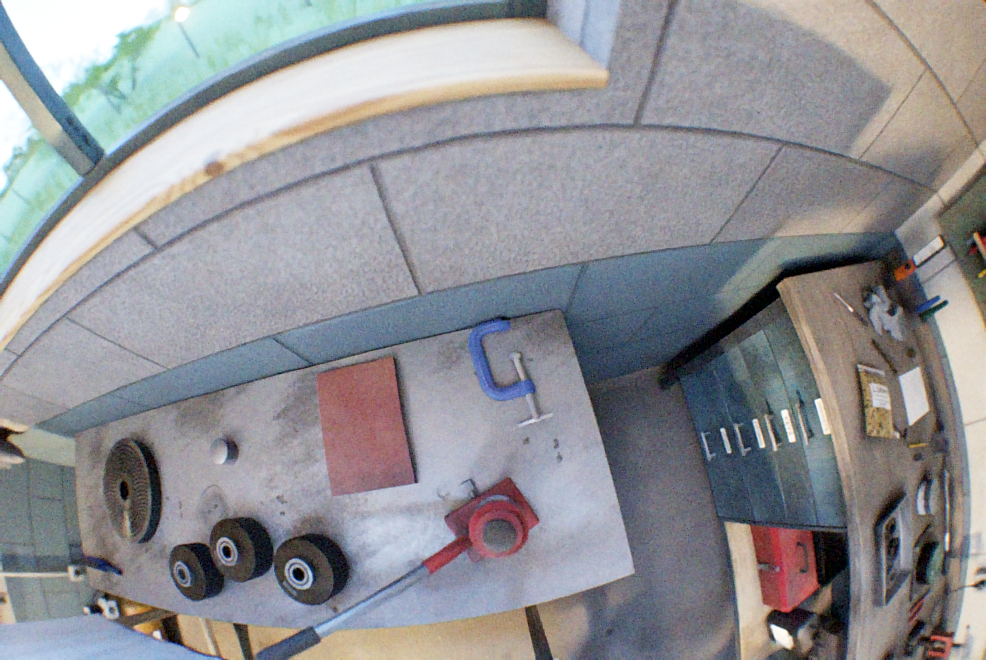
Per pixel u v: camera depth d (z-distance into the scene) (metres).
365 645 1.116
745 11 0.137
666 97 0.241
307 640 0.265
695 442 1.376
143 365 0.425
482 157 0.290
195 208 0.230
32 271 0.190
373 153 0.255
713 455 1.104
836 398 0.527
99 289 0.242
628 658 1.070
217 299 0.360
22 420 0.366
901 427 0.485
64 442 0.608
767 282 0.779
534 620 0.775
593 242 0.465
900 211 0.458
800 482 0.680
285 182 0.251
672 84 0.226
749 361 0.866
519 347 0.621
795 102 0.225
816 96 0.208
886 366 0.543
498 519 0.356
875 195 0.395
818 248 0.619
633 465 1.358
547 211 0.384
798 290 0.612
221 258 0.302
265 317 0.434
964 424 0.355
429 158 0.277
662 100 0.244
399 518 0.530
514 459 0.559
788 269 0.717
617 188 0.363
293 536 0.515
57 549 0.612
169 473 0.543
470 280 0.492
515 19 0.251
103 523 0.483
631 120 0.268
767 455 0.823
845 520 0.501
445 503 0.538
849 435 0.497
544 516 0.528
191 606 0.446
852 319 0.588
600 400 1.452
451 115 0.239
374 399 0.575
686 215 0.434
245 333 0.454
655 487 1.323
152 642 0.432
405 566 0.503
